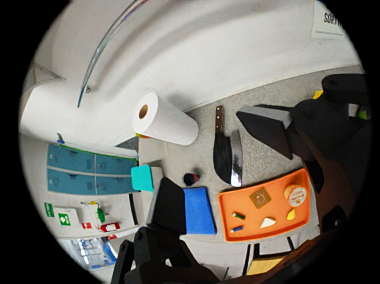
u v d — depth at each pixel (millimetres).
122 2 68
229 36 190
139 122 272
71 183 633
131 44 171
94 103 312
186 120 367
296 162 235
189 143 437
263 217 231
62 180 512
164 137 319
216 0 104
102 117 420
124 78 261
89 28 78
